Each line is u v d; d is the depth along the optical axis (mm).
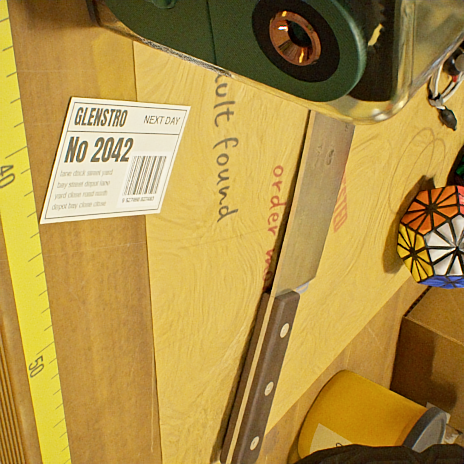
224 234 469
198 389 516
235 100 426
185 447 533
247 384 548
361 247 643
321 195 534
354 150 564
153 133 382
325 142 513
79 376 411
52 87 323
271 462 668
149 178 392
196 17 280
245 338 542
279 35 262
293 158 500
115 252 395
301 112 486
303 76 267
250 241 497
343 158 543
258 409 553
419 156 667
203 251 458
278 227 519
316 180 521
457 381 794
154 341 453
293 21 253
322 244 564
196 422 532
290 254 527
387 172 626
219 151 432
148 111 373
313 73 264
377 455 57
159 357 464
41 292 363
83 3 319
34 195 337
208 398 532
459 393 801
